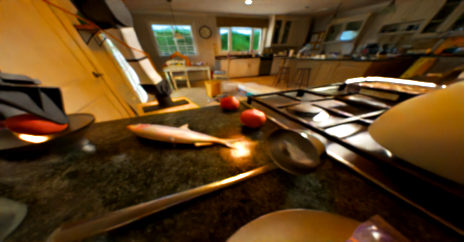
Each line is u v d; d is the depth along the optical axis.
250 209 0.150
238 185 0.177
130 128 0.272
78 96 0.763
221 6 3.407
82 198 0.167
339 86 0.583
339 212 0.144
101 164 0.219
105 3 0.289
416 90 0.343
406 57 2.347
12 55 0.504
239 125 0.323
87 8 0.305
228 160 0.219
